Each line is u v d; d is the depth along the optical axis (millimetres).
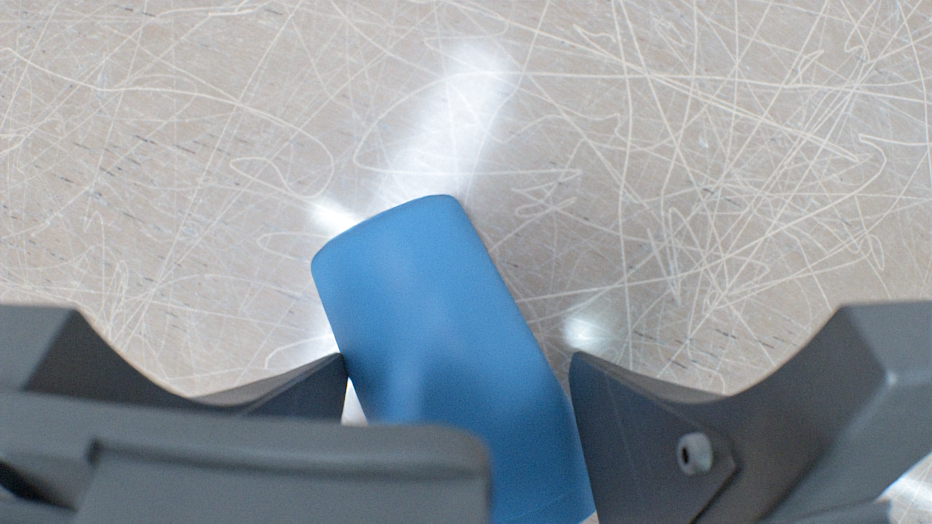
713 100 182
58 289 196
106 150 188
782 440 55
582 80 183
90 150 188
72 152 188
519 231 190
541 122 185
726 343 195
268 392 98
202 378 199
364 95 184
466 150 186
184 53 182
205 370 199
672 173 186
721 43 179
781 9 177
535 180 188
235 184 189
